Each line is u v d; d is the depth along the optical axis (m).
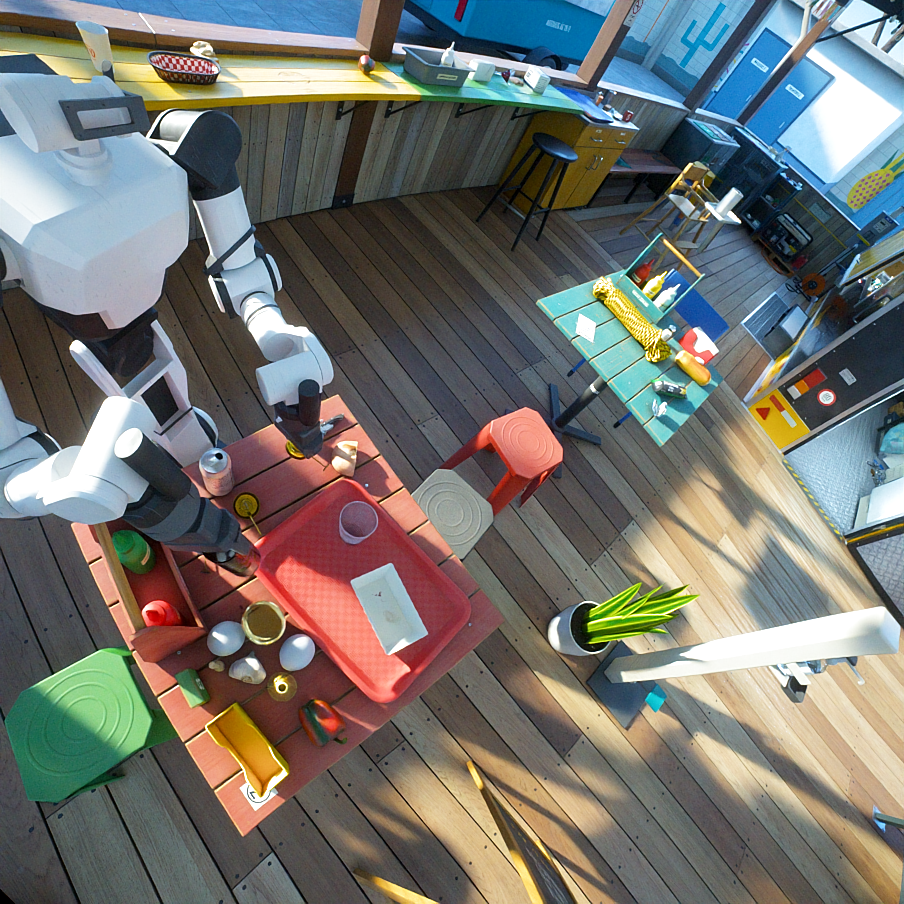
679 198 3.538
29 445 0.494
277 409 0.779
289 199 2.362
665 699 1.847
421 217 2.905
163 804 1.084
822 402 2.811
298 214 2.518
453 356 2.381
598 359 1.612
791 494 2.984
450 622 0.968
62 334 1.641
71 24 1.160
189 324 1.907
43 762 0.764
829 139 7.675
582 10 4.610
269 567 0.892
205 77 1.288
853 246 4.939
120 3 3.101
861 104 7.152
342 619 0.896
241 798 0.665
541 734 1.598
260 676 0.749
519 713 1.615
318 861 1.148
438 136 2.645
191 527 0.514
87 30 1.105
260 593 0.863
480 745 1.506
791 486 3.034
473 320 2.571
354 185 2.578
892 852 1.847
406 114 2.334
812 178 8.162
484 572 1.863
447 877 1.237
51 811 0.996
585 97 2.888
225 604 0.825
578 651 1.648
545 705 1.664
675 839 1.535
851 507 3.282
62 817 0.998
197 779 1.145
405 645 0.876
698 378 1.773
